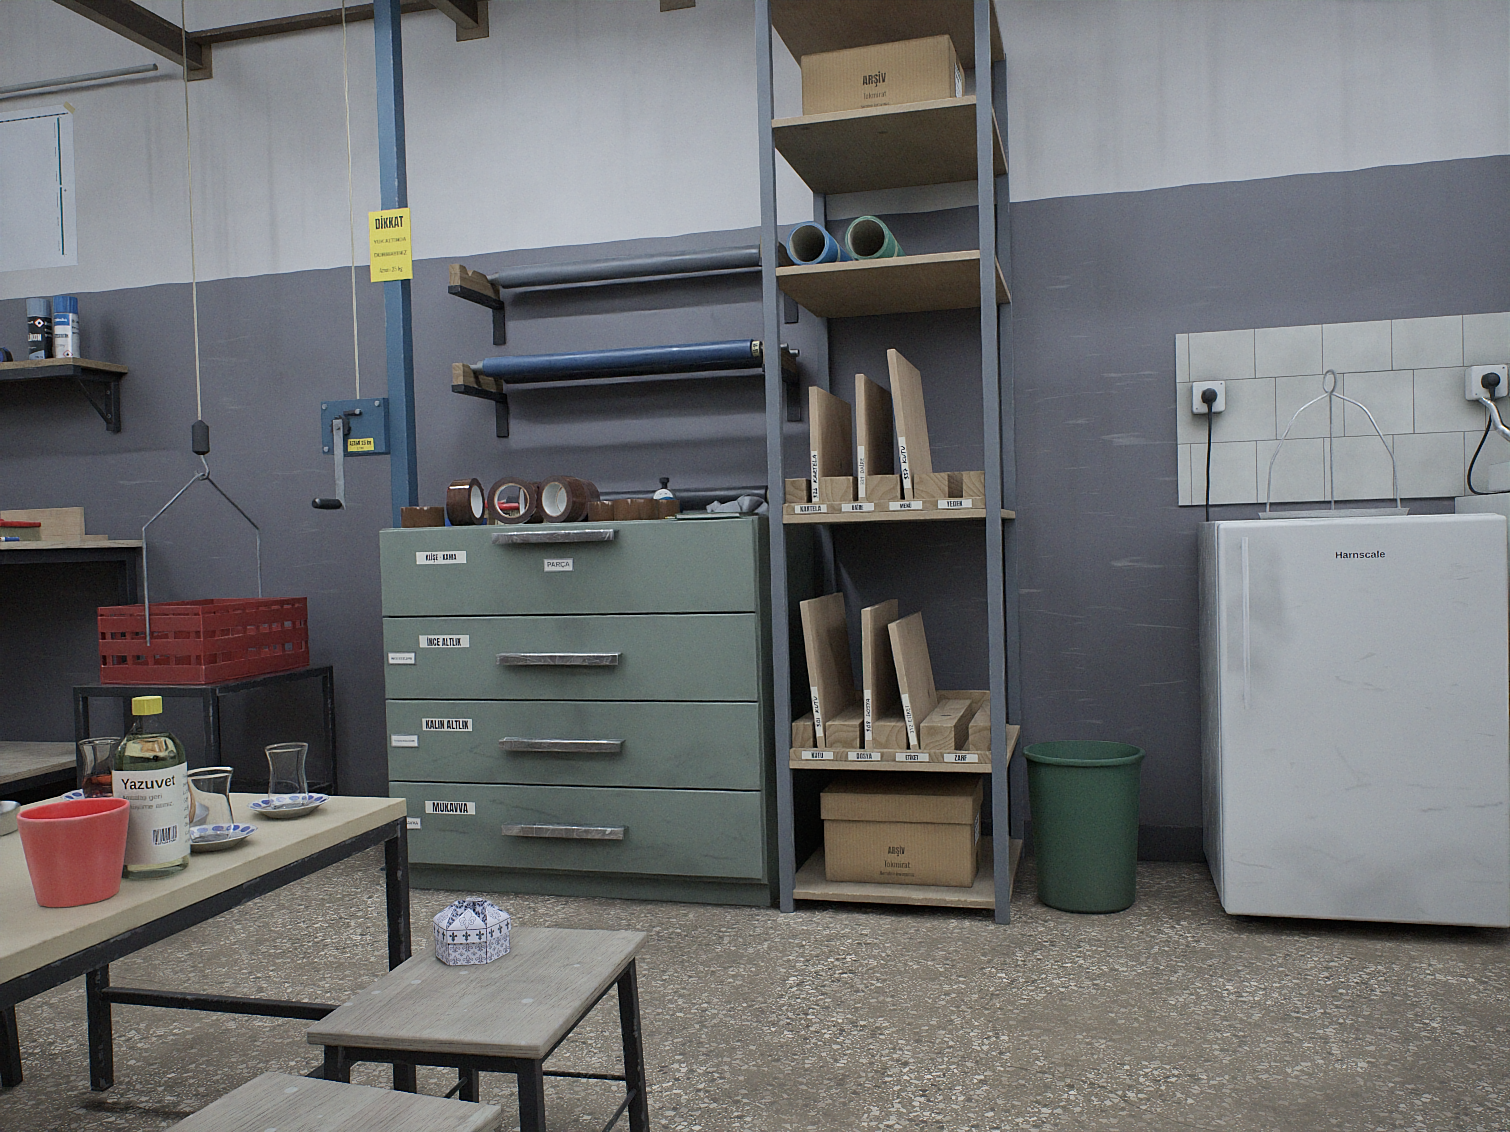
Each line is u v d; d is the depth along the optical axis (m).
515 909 2.834
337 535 3.673
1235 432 3.004
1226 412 3.008
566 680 2.856
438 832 2.957
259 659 3.360
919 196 3.190
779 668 2.733
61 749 3.770
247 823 1.580
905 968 2.377
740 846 2.761
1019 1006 2.171
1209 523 2.691
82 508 3.677
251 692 3.771
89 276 3.871
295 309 3.683
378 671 3.653
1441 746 2.401
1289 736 2.473
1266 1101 1.788
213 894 1.405
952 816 2.724
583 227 3.435
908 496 2.671
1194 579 3.049
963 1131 1.724
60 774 3.531
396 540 2.959
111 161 3.835
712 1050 2.021
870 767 2.689
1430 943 2.433
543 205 3.464
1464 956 2.355
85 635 3.924
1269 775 2.485
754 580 2.736
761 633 2.761
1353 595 2.433
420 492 3.596
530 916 2.777
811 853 3.210
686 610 2.774
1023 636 3.161
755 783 2.746
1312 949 2.418
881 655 2.841
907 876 2.761
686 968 2.411
